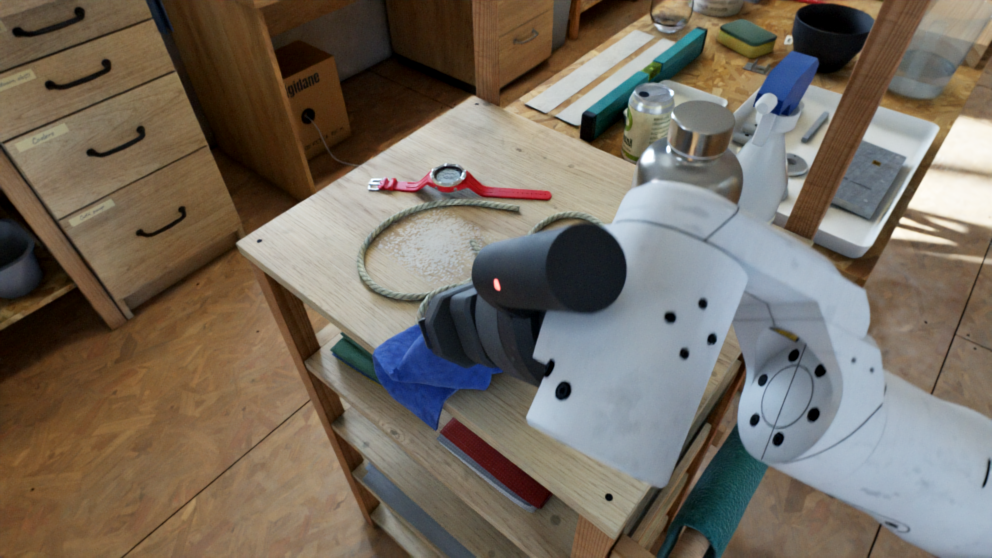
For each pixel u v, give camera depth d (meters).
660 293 0.238
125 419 1.544
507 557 0.856
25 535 1.344
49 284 1.605
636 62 1.157
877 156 0.905
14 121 1.319
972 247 1.928
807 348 0.283
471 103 0.950
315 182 2.222
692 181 0.436
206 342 1.713
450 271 0.695
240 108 2.011
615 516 0.496
